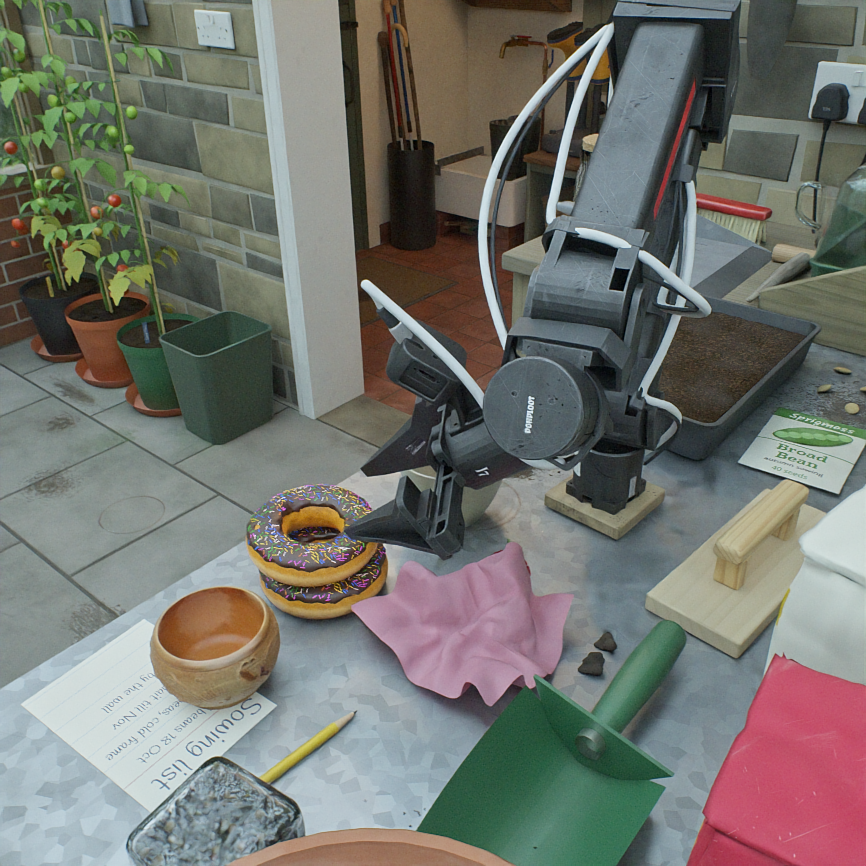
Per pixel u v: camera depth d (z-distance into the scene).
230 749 0.569
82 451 2.555
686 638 0.606
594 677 0.618
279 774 0.548
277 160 2.302
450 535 0.558
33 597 2.006
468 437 0.590
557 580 0.708
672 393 0.903
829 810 0.316
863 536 0.428
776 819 0.315
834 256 1.206
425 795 0.537
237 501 2.324
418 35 3.862
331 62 2.281
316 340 2.582
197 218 2.695
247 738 0.577
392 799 0.535
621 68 0.679
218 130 2.447
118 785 0.546
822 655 0.432
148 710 0.598
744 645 0.630
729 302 1.076
